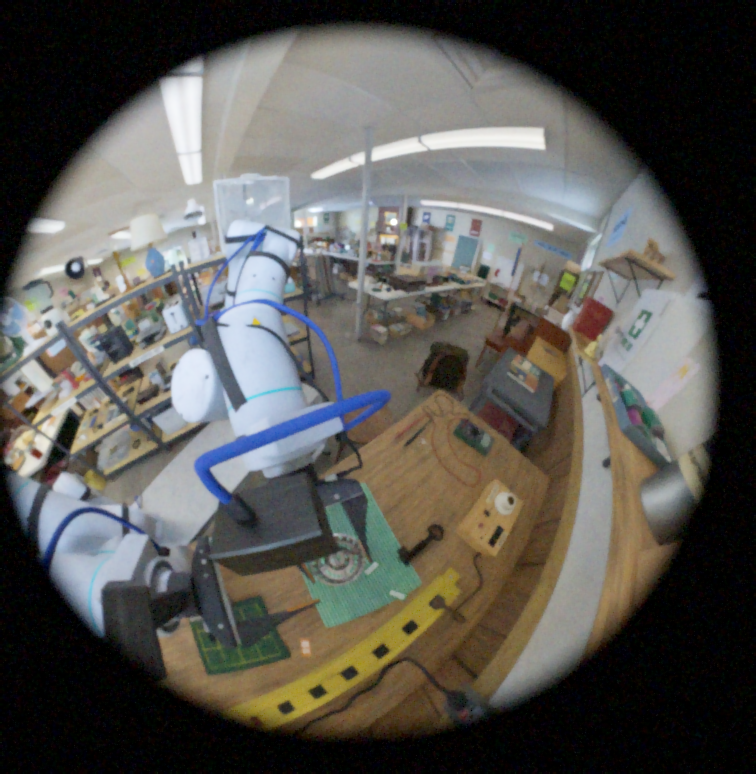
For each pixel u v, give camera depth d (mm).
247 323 192
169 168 797
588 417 433
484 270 4693
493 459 562
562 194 903
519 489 465
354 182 2911
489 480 506
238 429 176
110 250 2341
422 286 2419
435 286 2762
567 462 423
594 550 122
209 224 5098
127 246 2993
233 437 764
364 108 616
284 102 476
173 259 4978
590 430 383
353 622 233
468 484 504
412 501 478
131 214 1311
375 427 993
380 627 223
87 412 811
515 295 4000
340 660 149
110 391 710
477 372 2378
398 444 619
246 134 771
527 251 3382
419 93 390
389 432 653
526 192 1346
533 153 575
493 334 2239
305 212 6029
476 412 1218
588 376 571
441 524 421
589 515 193
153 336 893
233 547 62
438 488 503
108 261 2909
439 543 381
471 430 613
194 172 1054
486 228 3944
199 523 463
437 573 319
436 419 697
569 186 697
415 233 5907
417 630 194
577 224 1134
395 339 2839
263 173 1898
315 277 3440
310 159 1644
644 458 80
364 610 256
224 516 80
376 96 474
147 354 849
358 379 2167
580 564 127
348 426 214
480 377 2303
